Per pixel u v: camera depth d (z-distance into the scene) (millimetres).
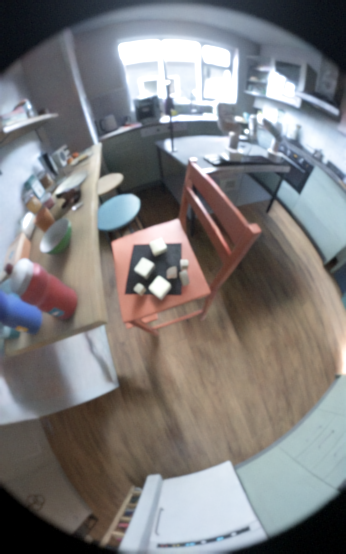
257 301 1171
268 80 583
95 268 329
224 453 653
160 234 681
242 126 1303
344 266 963
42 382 350
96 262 347
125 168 1500
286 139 1000
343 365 722
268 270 1282
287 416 699
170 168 1727
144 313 535
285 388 824
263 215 1595
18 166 362
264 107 1128
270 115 1159
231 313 1152
